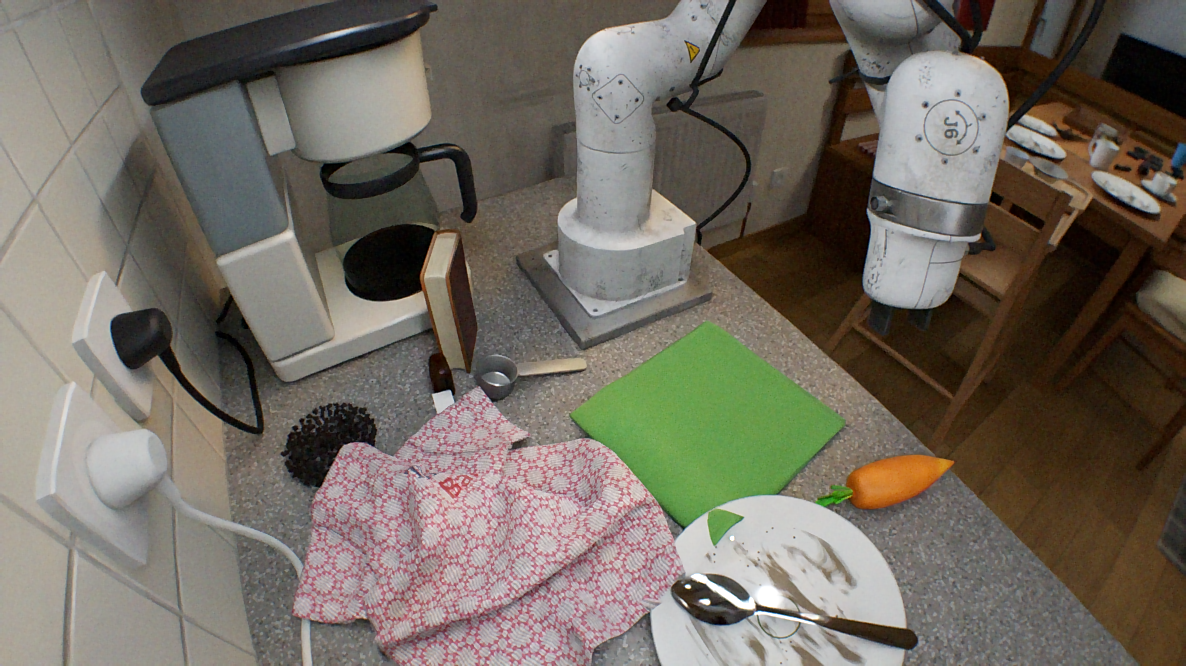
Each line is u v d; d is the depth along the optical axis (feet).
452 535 1.262
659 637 1.120
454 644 1.142
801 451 1.507
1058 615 1.103
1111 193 4.082
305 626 1.133
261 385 1.719
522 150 4.696
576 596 1.197
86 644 0.553
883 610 1.137
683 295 1.994
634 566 1.247
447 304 1.565
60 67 0.970
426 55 3.700
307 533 1.338
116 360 0.932
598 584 1.245
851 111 6.393
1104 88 6.838
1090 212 4.307
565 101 4.585
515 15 3.835
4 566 0.466
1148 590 3.558
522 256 2.164
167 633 0.771
